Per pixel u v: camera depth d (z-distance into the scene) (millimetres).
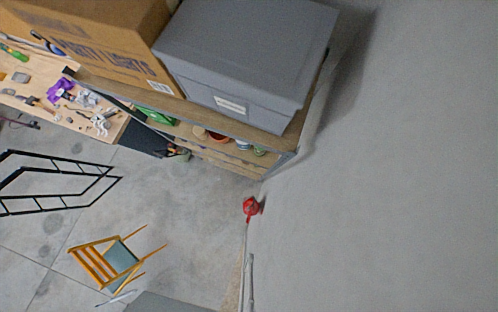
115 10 317
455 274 111
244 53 331
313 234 325
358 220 218
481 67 139
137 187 2155
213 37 340
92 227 2048
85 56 456
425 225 139
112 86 554
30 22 379
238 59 328
